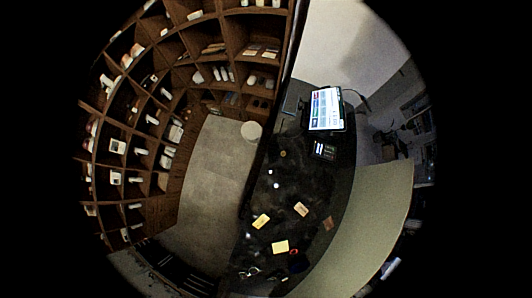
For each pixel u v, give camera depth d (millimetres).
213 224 1283
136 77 419
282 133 473
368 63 178
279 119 487
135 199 529
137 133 537
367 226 240
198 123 1459
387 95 751
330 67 356
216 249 1178
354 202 435
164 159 1053
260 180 436
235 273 323
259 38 539
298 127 476
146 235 576
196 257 1115
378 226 167
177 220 1288
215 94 1073
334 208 387
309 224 382
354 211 399
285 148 459
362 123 1507
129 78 259
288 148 458
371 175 369
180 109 1285
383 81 180
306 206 403
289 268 294
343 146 447
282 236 378
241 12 194
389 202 169
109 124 291
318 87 526
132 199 488
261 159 1454
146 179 733
